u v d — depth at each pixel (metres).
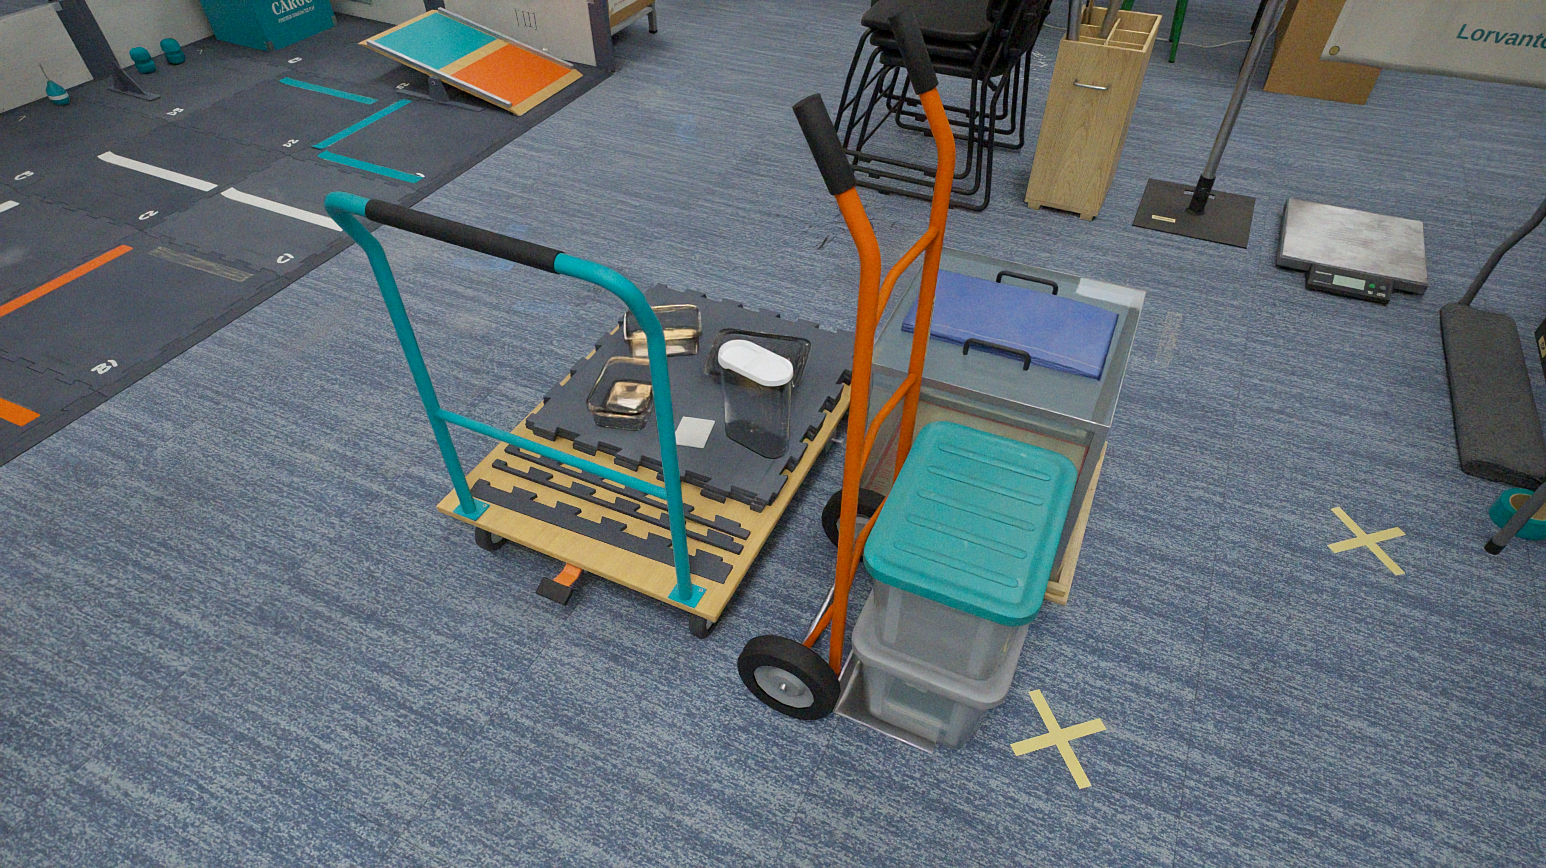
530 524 1.835
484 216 3.066
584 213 3.083
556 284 2.768
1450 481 2.157
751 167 3.330
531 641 1.827
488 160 3.364
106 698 1.741
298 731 1.687
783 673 1.619
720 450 1.936
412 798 1.593
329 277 2.791
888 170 3.312
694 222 3.041
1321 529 2.047
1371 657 1.805
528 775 1.622
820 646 1.817
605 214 3.079
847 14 4.509
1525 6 2.379
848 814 1.570
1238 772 1.629
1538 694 1.750
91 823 1.569
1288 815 1.574
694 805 1.581
